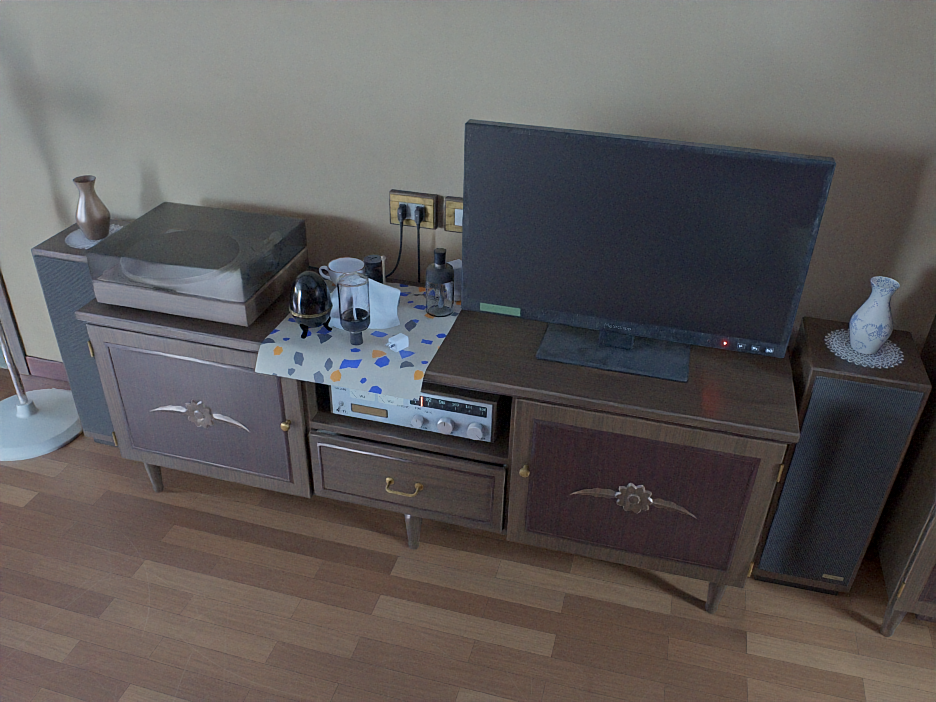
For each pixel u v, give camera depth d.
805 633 1.946
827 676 1.842
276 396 1.930
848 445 1.788
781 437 1.616
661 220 1.643
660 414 1.663
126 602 1.975
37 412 2.543
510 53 1.826
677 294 1.718
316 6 1.884
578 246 1.721
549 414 1.749
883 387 1.696
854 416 1.748
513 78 1.853
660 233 1.658
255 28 1.951
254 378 1.919
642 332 1.787
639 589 2.056
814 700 1.787
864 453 1.788
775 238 1.600
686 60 1.735
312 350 1.825
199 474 2.154
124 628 1.909
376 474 1.980
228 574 2.063
